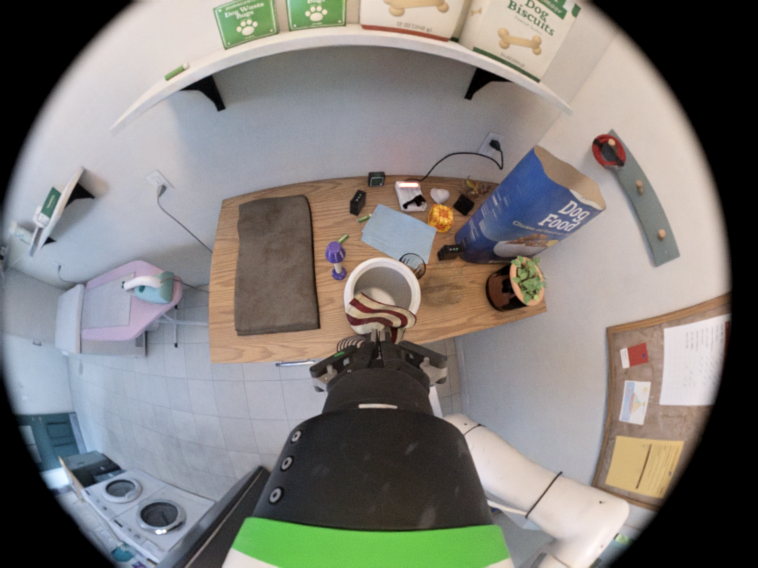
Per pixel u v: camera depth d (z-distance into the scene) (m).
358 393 0.103
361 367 0.159
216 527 0.383
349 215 0.637
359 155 0.587
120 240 0.571
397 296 0.519
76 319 0.481
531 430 0.625
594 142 0.216
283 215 0.591
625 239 0.244
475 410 1.152
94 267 0.618
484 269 0.619
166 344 1.295
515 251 0.515
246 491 0.778
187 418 1.153
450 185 0.700
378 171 0.627
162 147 0.321
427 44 0.136
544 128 0.391
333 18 0.134
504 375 0.888
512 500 0.169
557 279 0.552
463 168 0.662
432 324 0.566
